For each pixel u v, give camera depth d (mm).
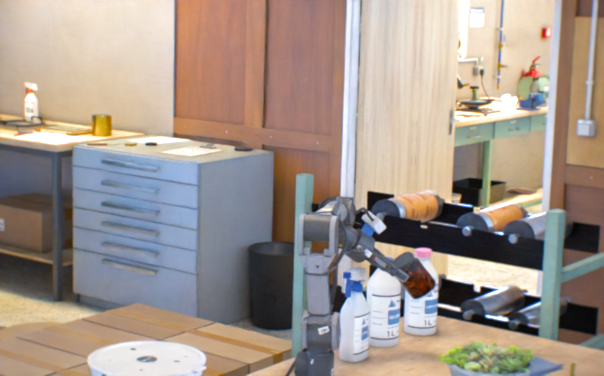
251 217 6755
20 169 8183
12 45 8081
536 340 3407
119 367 2465
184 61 7230
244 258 6751
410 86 7022
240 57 6975
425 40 7115
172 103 7302
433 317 3421
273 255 6524
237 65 6995
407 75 6976
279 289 6573
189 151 6739
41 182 8075
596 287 5855
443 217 4063
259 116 6924
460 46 9629
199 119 7215
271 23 6815
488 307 3741
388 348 3299
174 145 6979
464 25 9798
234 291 6718
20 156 8167
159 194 6541
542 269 3515
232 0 6959
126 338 4274
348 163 6609
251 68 6916
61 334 4300
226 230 6599
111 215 6777
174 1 7198
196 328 4420
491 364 2881
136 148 6824
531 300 3941
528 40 10776
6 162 8259
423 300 3399
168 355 2549
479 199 9186
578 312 3848
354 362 3172
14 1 8017
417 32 7019
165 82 7315
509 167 10792
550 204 5923
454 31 7425
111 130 7310
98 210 6833
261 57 6864
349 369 3115
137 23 7392
